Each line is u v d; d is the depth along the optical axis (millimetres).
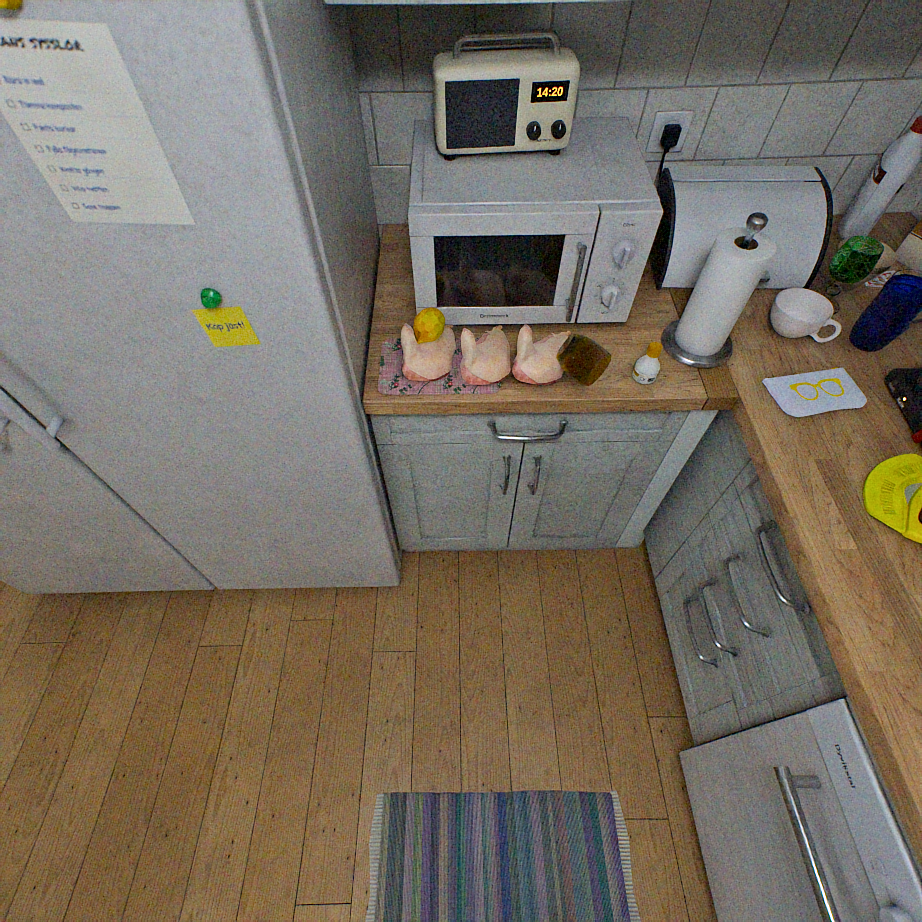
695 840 1398
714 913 1319
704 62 1132
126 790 1465
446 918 1307
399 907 1319
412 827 1406
